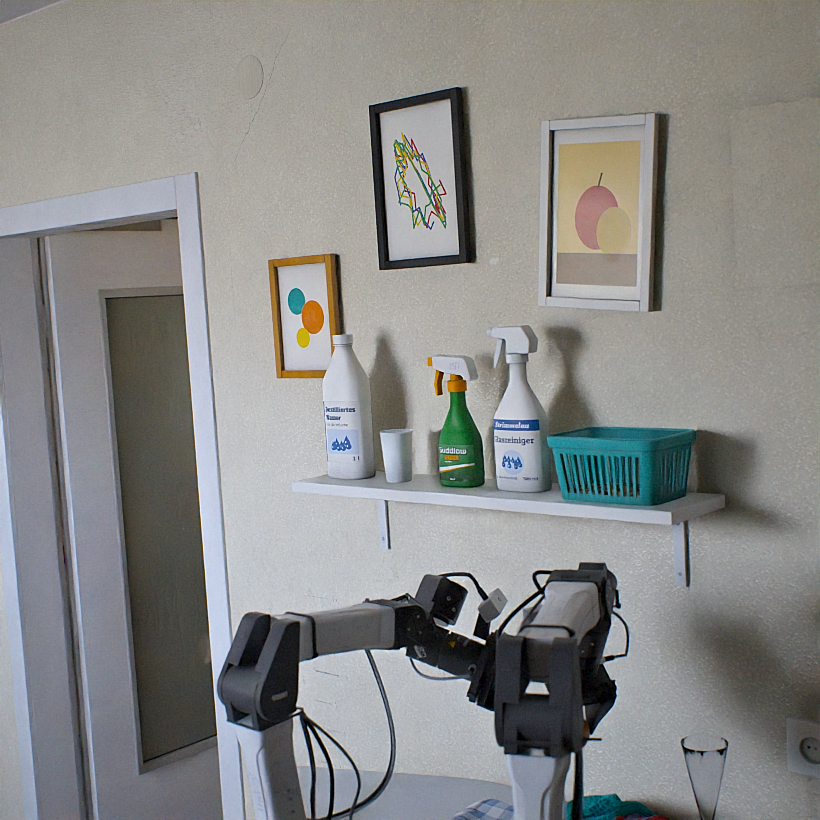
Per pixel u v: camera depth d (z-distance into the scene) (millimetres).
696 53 1816
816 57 1697
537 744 1365
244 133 2505
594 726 1728
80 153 2900
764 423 1806
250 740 1547
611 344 1968
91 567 3460
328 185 2359
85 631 3449
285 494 2538
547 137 1983
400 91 2211
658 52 1858
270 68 2433
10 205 3132
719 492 1867
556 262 2010
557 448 1884
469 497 1992
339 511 2434
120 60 2758
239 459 2626
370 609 1671
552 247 2012
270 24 2420
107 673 3504
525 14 2012
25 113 3040
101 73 2811
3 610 3375
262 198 2489
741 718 1883
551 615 1470
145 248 3575
